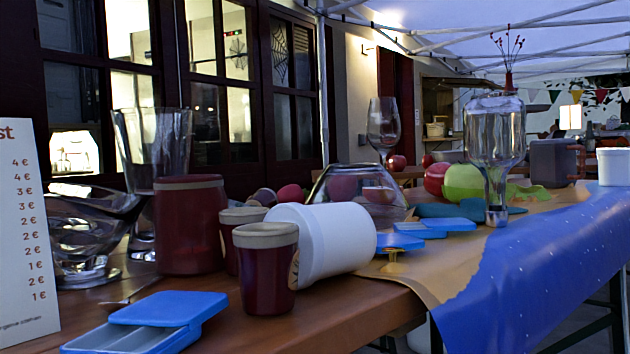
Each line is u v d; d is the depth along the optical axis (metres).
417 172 2.096
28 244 0.348
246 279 0.351
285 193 0.911
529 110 2.077
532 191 1.044
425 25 5.303
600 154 1.181
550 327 0.529
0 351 0.324
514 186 1.030
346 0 4.031
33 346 0.327
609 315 1.093
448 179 0.933
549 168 1.166
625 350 1.071
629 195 1.014
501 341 0.451
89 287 0.462
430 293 0.415
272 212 0.427
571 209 0.798
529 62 8.134
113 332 0.323
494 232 0.627
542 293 0.546
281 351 0.301
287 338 0.314
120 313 0.325
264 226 0.386
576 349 2.129
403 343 2.229
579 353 2.091
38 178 0.362
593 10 6.699
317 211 0.419
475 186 0.913
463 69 7.334
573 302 0.596
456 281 0.450
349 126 4.513
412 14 4.849
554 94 8.069
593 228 0.758
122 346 0.292
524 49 7.705
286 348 0.304
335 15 3.739
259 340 0.313
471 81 6.300
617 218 0.870
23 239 0.347
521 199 0.937
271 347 0.301
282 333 0.322
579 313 2.553
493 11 5.520
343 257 0.421
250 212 0.456
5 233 0.341
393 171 2.149
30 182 0.358
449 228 0.604
